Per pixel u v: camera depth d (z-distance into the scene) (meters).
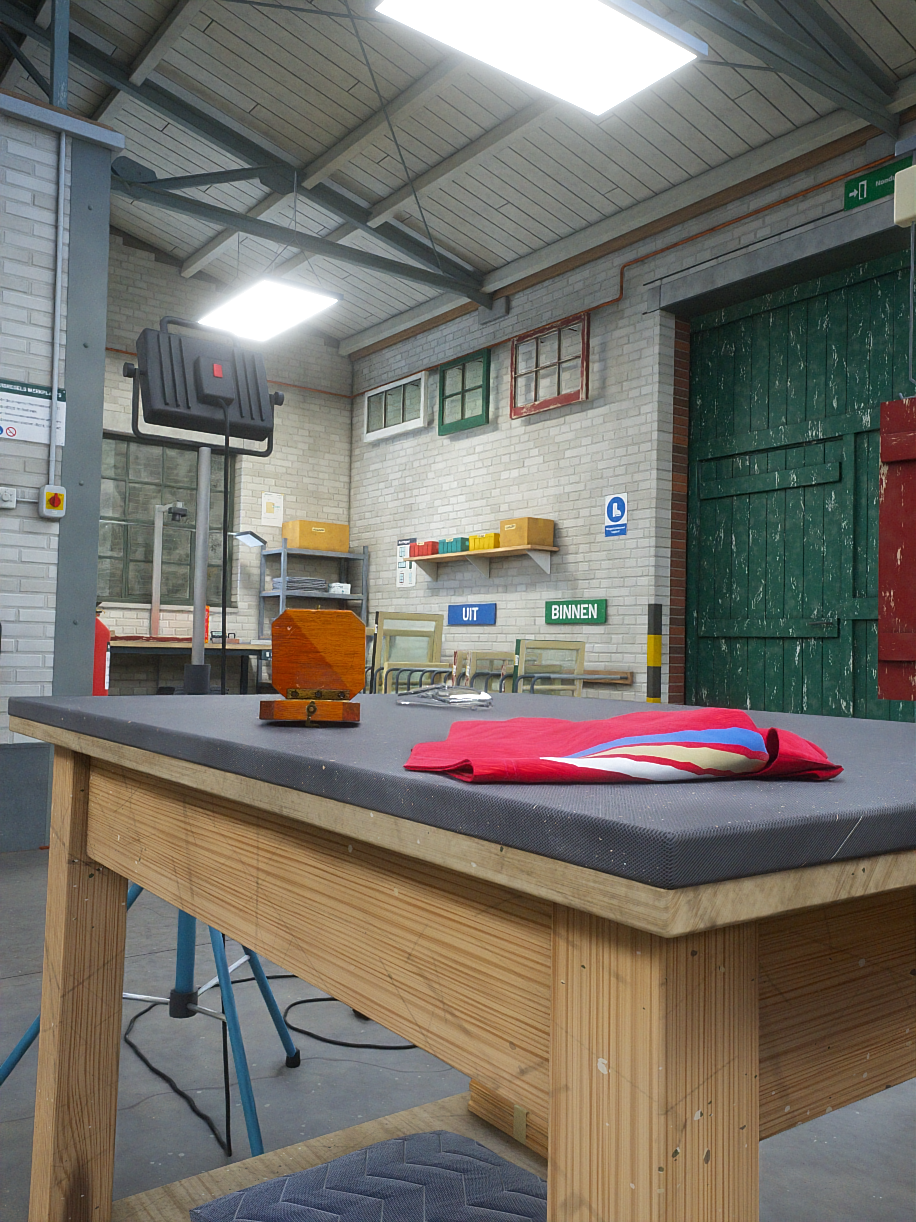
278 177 6.811
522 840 0.441
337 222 7.518
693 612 6.622
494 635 7.732
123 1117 1.871
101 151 4.463
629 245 6.772
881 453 2.621
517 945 0.534
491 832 0.458
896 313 5.626
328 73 5.946
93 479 4.407
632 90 4.222
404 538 8.796
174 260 8.621
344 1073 2.075
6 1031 2.269
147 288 8.472
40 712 1.067
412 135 6.336
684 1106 0.437
